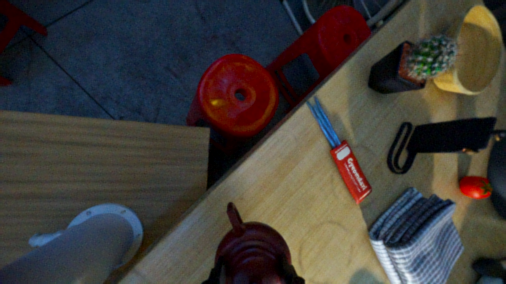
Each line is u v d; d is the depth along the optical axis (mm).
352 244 362
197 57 1005
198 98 568
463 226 457
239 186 300
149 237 346
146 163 345
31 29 810
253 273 187
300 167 331
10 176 292
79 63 858
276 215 318
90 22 871
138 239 332
